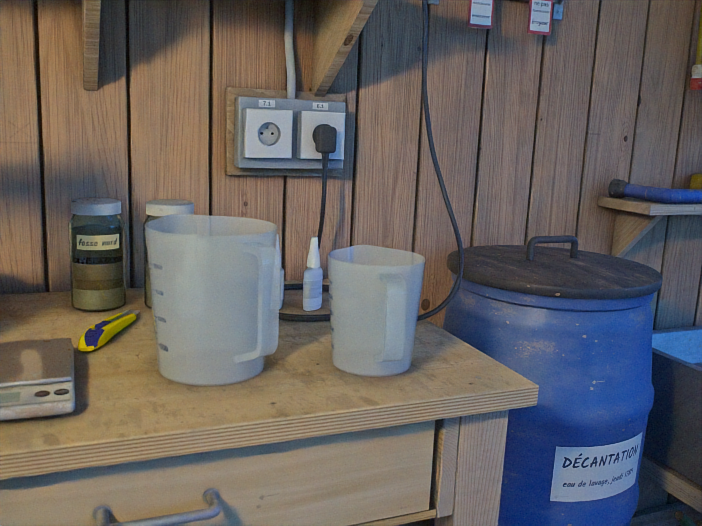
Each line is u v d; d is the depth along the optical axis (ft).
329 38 3.935
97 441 2.155
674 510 6.237
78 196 3.878
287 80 4.081
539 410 3.716
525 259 4.136
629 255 5.530
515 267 3.939
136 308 3.620
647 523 6.131
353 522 2.669
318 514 2.601
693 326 5.679
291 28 4.091
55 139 3.775
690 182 5.554
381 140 4.512
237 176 4.200
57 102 3.743
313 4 4.169
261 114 3.933
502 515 3.894
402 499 2.737
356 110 4.449
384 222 4.638
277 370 2.829
